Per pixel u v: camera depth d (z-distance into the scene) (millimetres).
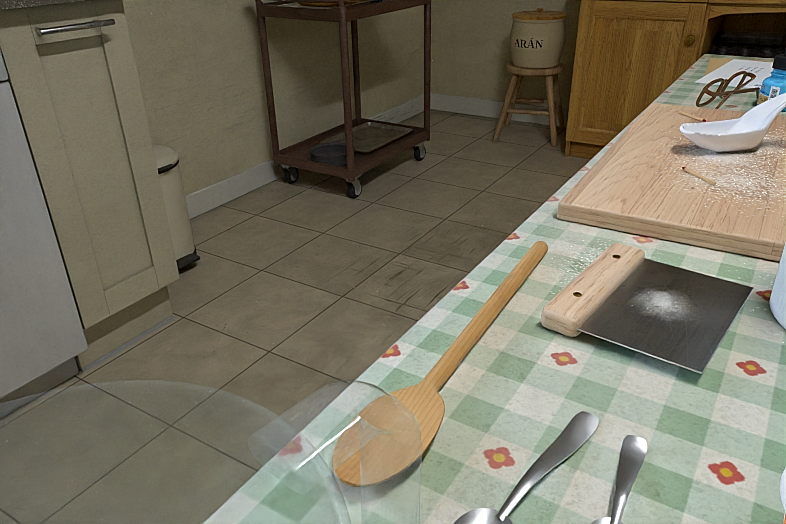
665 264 498
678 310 440
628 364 405
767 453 337
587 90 2870
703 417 362
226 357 1702
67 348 1516
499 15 3440
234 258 2204
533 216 608
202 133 2471
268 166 2803
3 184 1306
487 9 3461
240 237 2351
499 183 2772
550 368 403
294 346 1739
